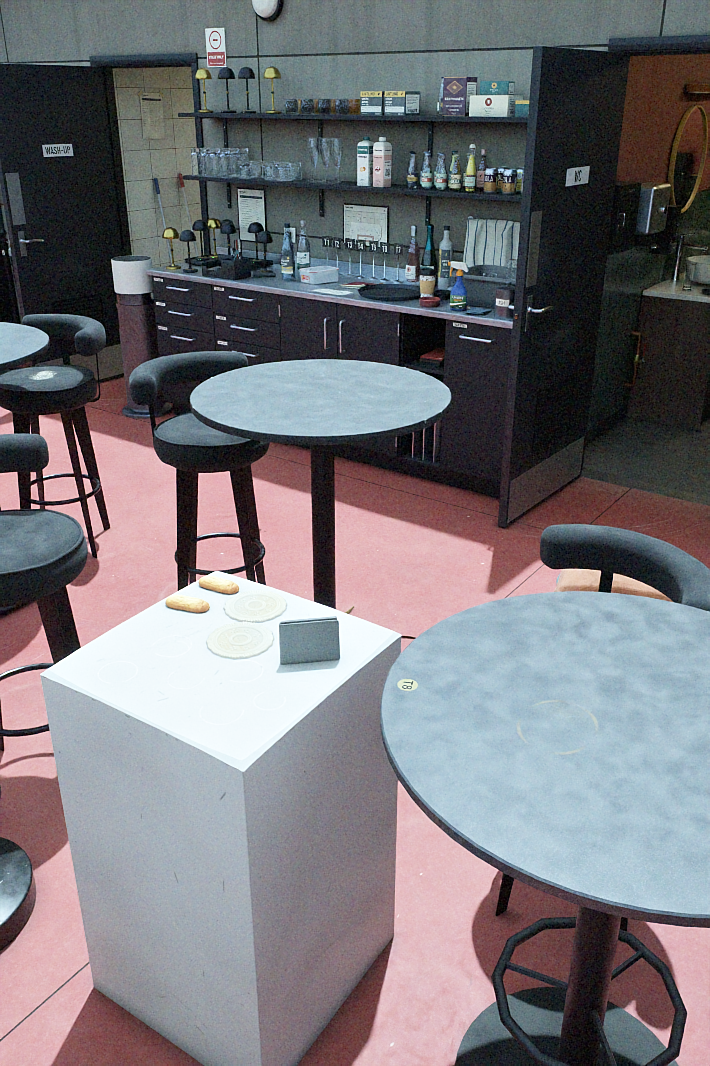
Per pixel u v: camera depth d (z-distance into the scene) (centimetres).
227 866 160.1
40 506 422.6
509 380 401.4
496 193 445.3
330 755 171.8
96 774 174.1
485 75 445.8
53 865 241.5
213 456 309.1
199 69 523.5
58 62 610.4
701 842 120.5
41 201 578.8
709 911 110.3
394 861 210.6
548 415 435.7
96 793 176.7
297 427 250.8
